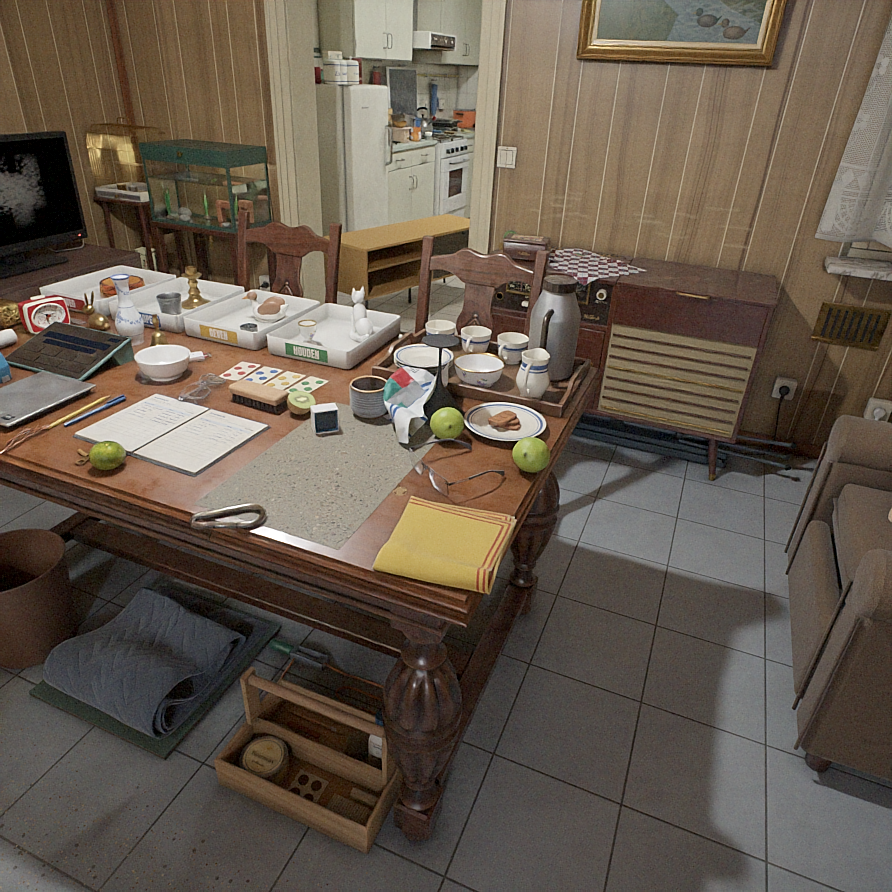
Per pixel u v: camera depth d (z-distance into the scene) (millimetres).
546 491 1736
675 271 2612
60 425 1308
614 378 2638
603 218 2803
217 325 1693
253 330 1734
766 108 2415
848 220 2305
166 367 1472
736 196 2576
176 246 3606
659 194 2678
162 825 1402
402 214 5479
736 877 1357
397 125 5350
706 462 2812
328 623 1762
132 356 1598
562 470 2725
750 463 2837
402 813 1345
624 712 1699
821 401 2787
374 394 1341
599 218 2809
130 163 3223
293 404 1354
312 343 1707
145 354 1535
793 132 2415
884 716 1392
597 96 2610
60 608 1743
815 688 1491
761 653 1893
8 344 1638
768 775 1560
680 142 2569
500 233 3004
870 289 2539
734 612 2035
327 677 1757
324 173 4616
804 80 2336
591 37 2512
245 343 1681
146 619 1795
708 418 2561
